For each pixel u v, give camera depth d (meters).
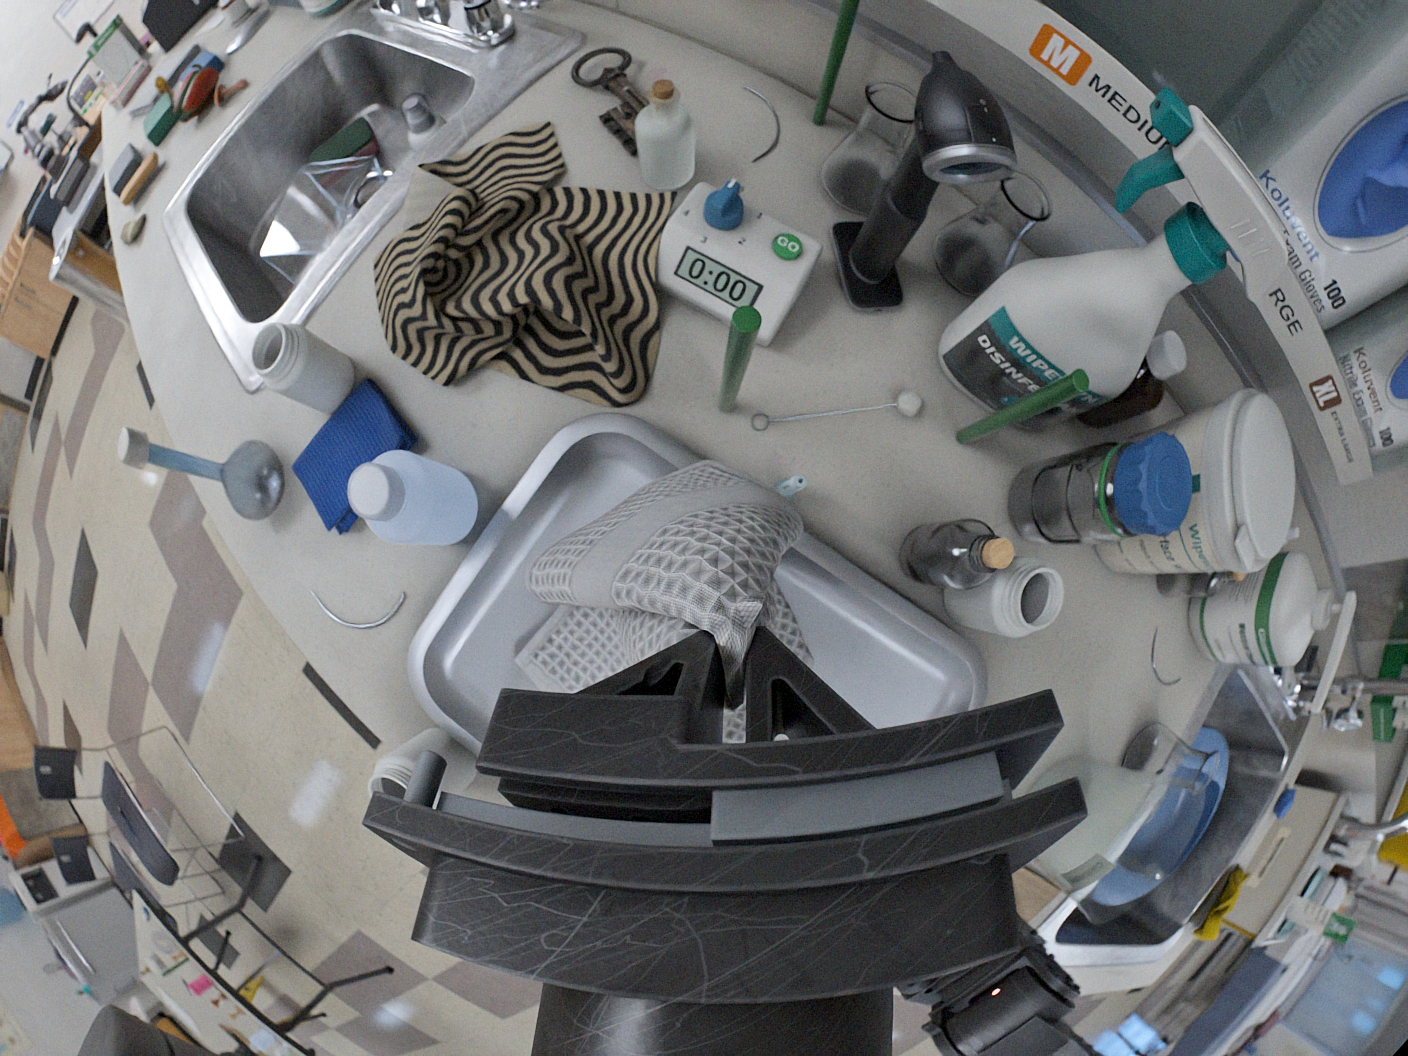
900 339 0.363
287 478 0.340
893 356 0.360
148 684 1.034
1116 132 0.186
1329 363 0.127
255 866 0.836
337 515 0.321
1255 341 0.242
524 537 0.327
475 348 0.355
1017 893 0.245
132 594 1.115
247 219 0.538
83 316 1.398
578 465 0.337
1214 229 0.125
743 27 0.382
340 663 0.311
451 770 0.259
